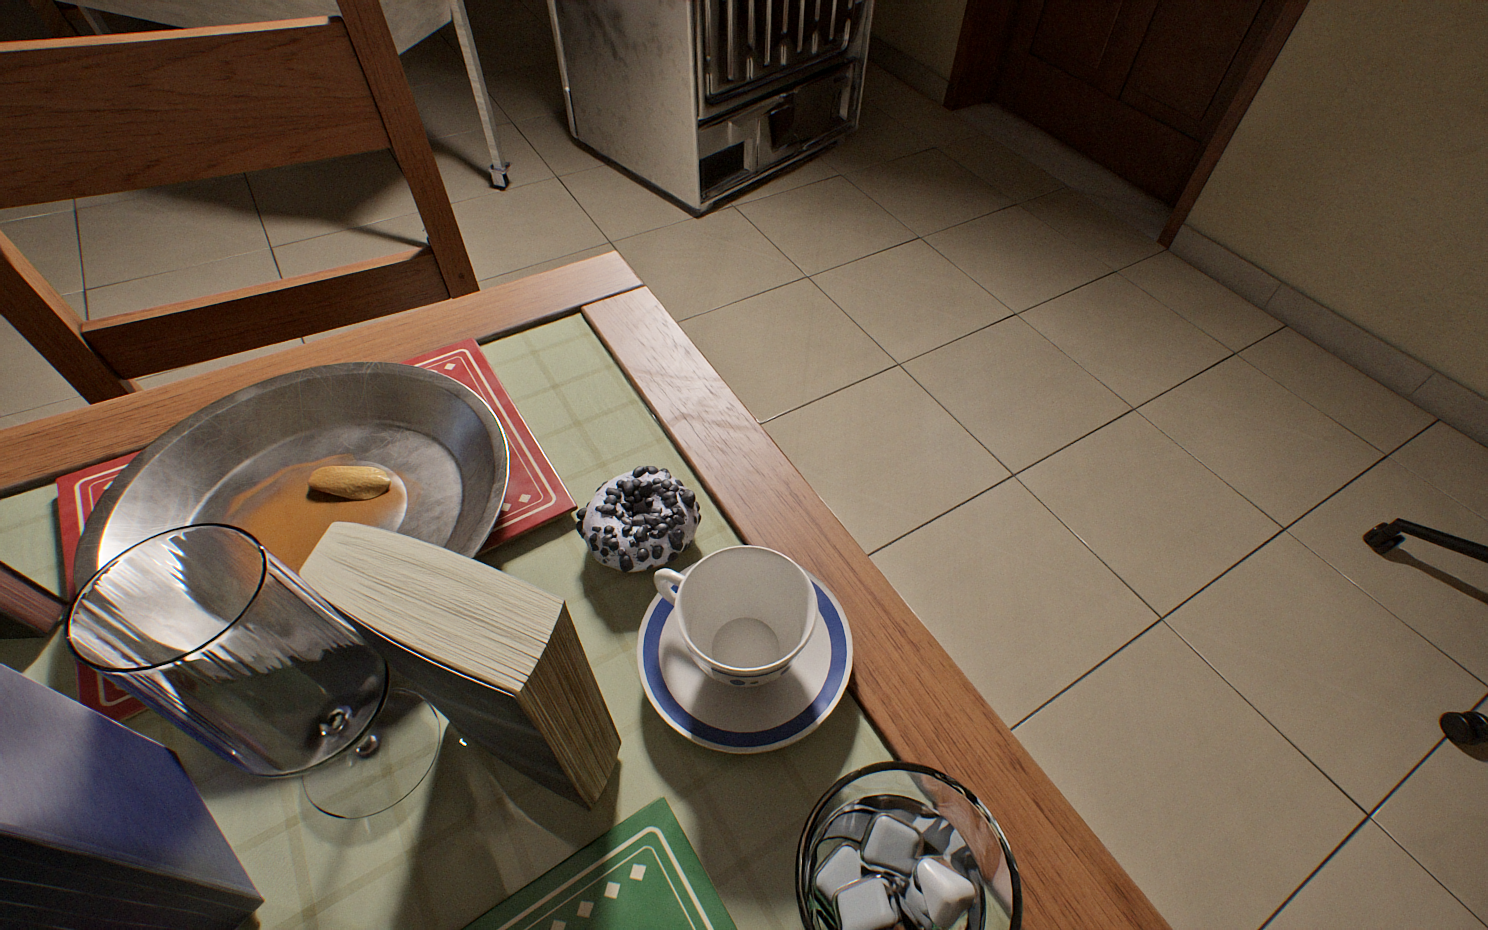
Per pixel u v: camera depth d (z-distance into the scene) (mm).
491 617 277
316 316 801
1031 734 1193
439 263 822
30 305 671
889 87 2736
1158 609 1355
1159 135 2210
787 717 423
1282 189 1817
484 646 269
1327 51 1636
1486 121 1472
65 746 309
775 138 2129
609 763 401
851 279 1956
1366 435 1679
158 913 308
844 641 452
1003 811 407
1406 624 1367
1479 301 1587
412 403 554
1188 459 1602
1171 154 2202
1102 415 1675
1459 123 1505
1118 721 1214
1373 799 1157
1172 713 1228
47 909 265
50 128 610
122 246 1878
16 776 265
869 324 1839
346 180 2135
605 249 1983
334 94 682
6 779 259
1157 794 1142
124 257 1850
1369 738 1219
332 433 548
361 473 512
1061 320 1892
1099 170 2409
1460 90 1486
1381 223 1675
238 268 1849
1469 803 1162
